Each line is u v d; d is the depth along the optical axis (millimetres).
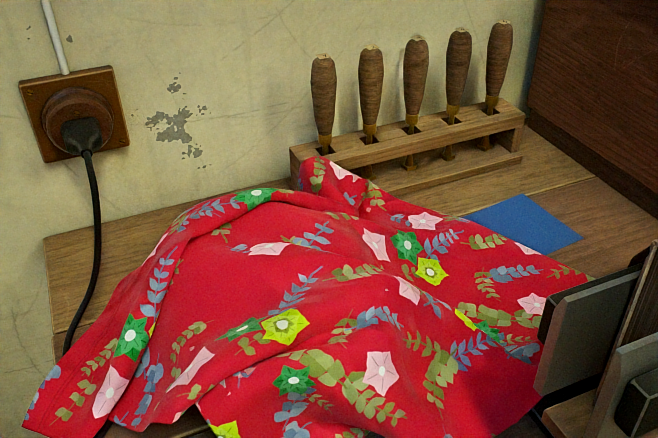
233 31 660
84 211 707
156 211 733
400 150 719
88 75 614
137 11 612
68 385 520
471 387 512
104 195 706
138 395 509
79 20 596
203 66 668
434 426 467
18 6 569
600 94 725
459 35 687
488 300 602
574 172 778
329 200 617
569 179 767
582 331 378
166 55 646
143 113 671
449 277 631
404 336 492
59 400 511
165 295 531
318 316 459
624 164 718
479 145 800
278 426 462
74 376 526
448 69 712
